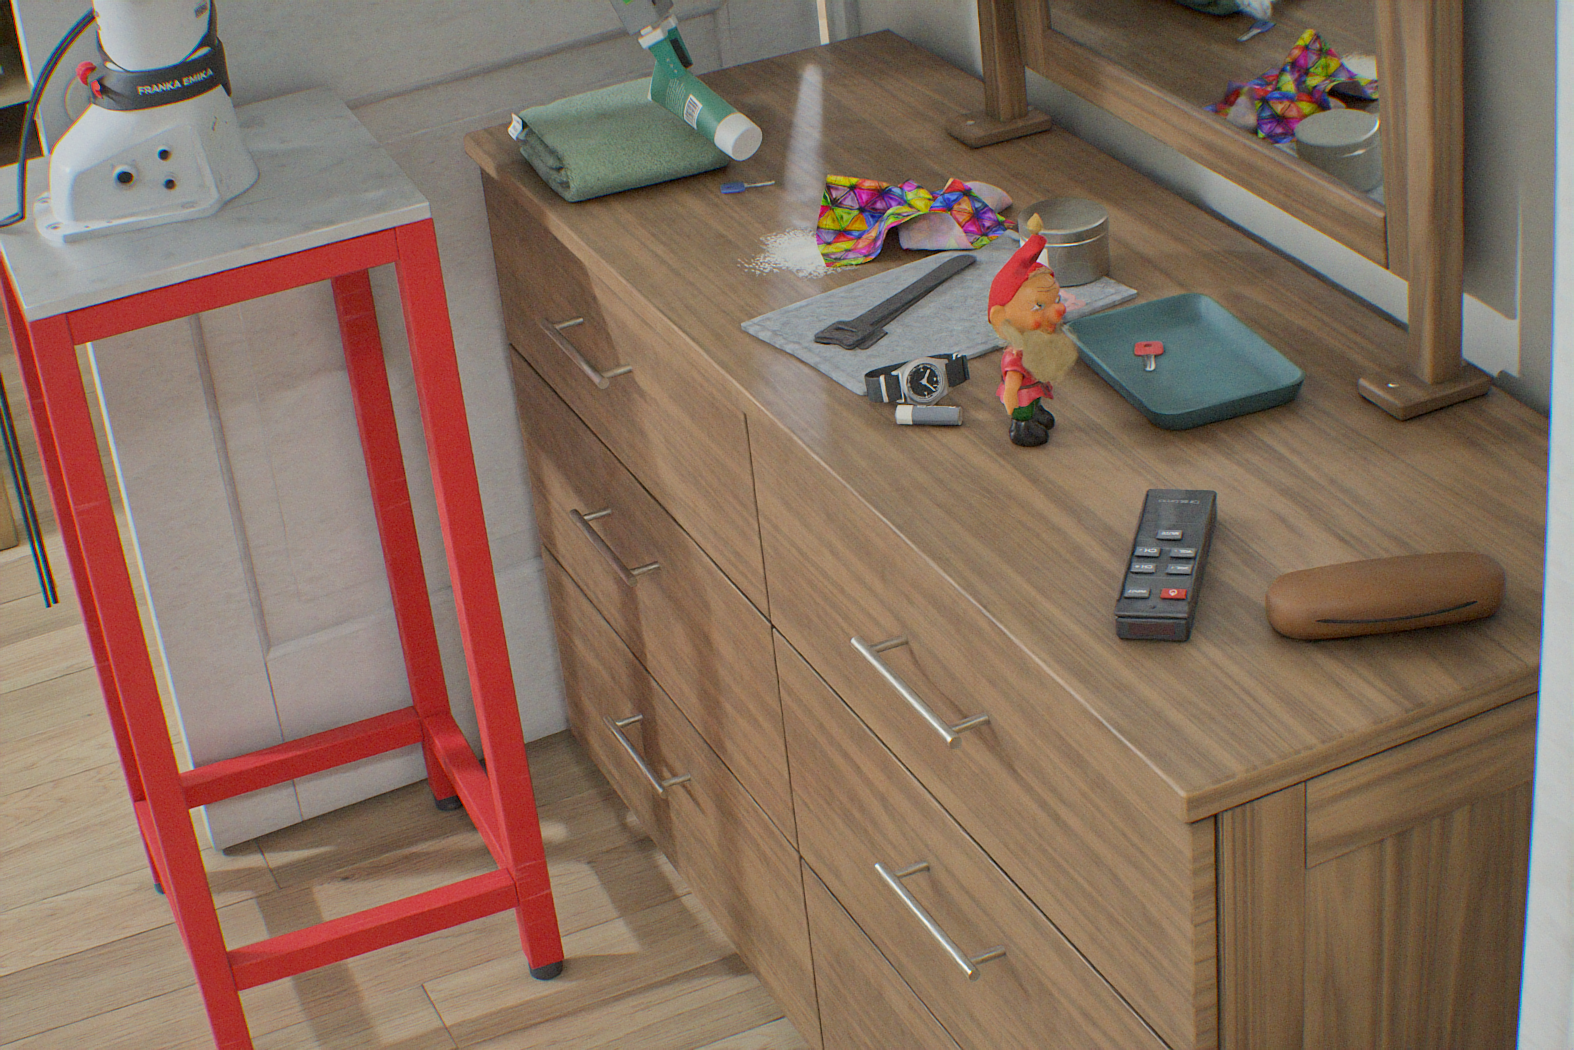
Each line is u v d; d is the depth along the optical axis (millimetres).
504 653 2745
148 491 2975
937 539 1937
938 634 1963
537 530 3233
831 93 2762
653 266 2417
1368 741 1679
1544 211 1968
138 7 2476
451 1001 2921
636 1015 2870
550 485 2884
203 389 2958
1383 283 2206
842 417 2119
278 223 2508
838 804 2289
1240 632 1787
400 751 3260
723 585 2413
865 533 2043
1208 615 1810
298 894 3122
